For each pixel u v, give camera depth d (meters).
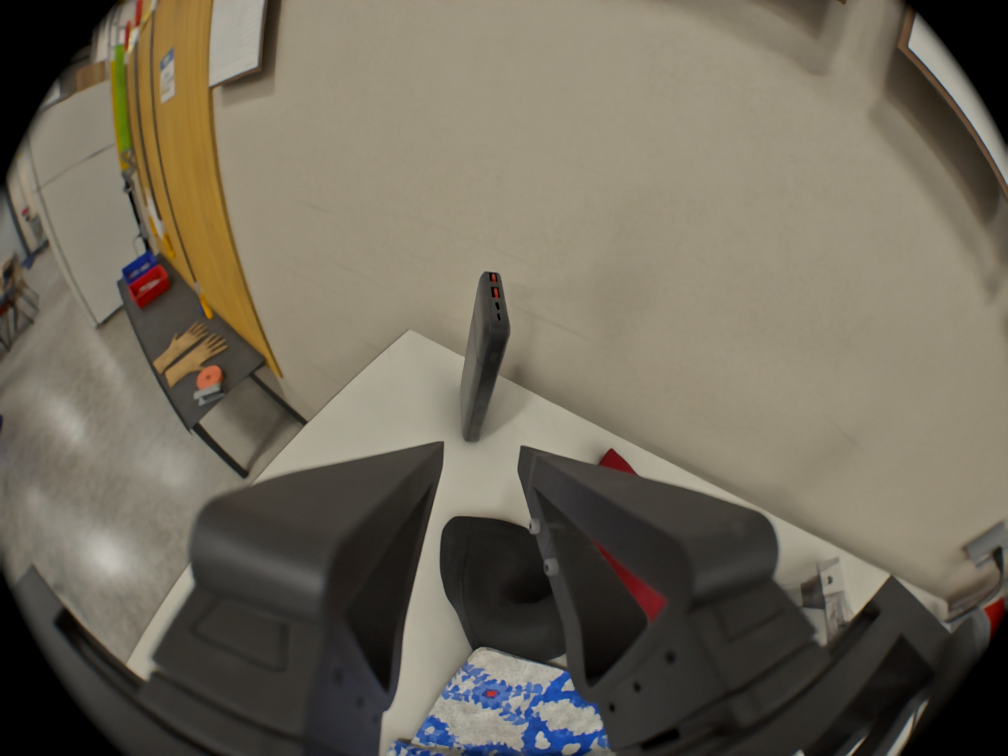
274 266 0.469
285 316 0.571
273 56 0.180
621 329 0.278
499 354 0.182
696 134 0.148
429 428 0.267
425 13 0.137
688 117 0.142
